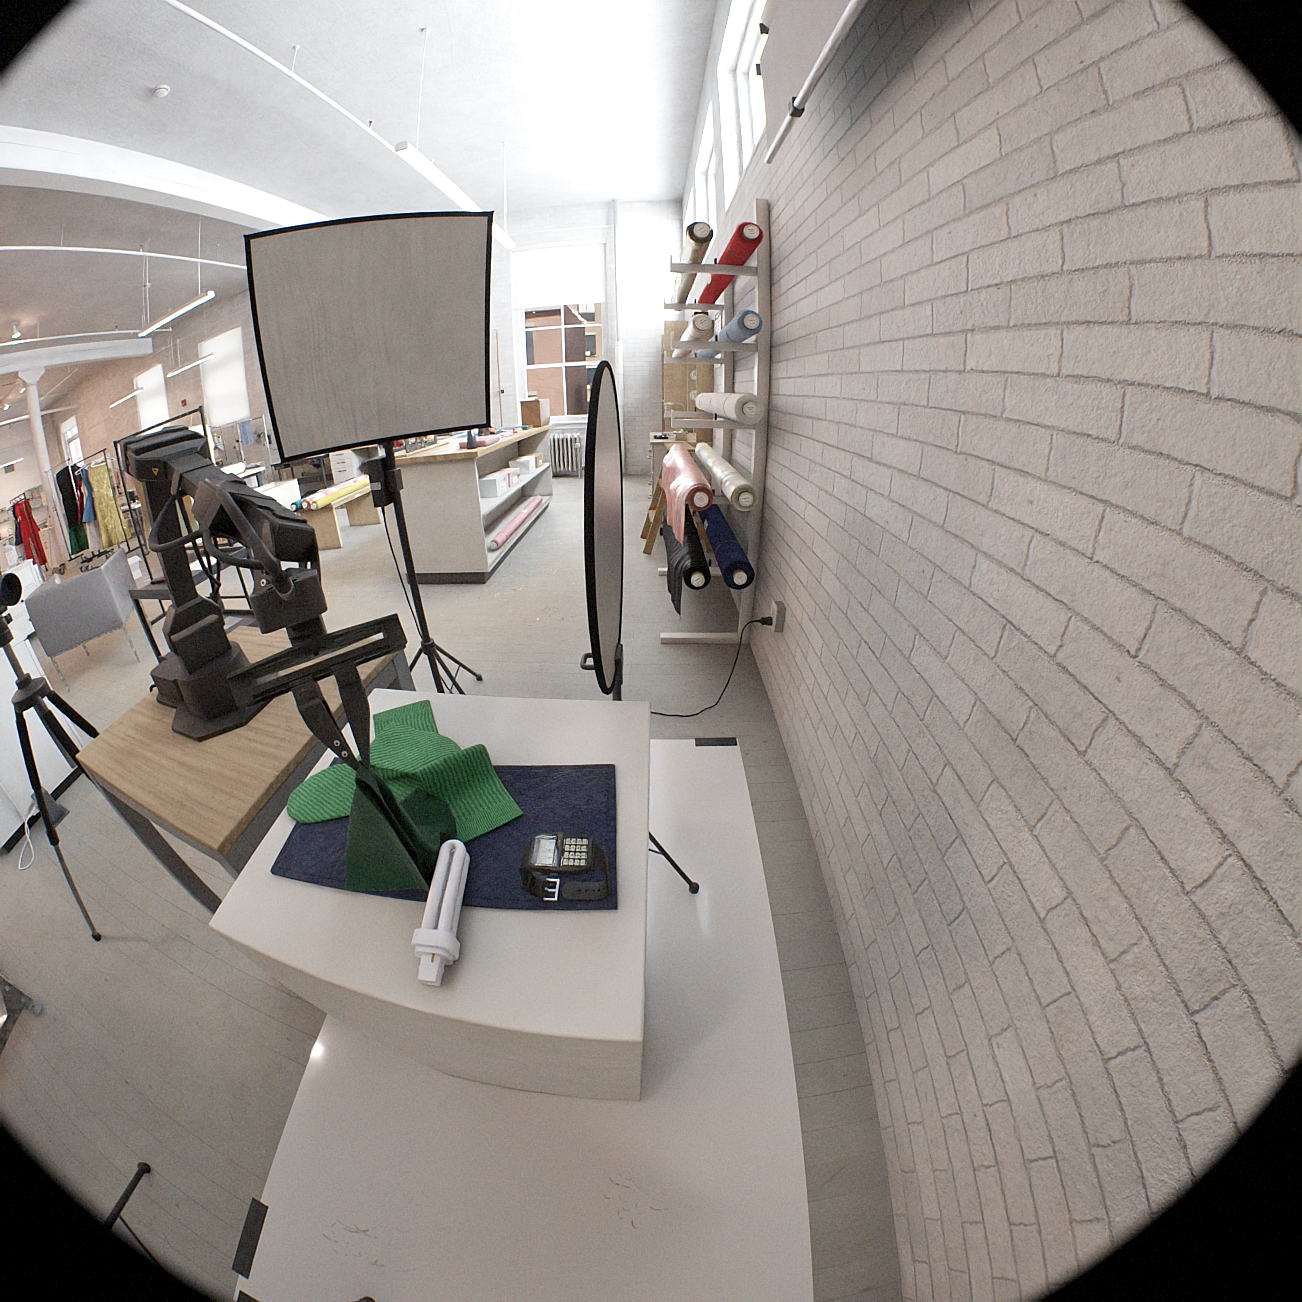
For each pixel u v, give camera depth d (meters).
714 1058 0.669
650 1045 0.708
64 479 3.575
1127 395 0.266
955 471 0.619
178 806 0.370
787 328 1.430
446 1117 0.515
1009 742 0.482
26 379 2.881
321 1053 0.580
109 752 0.415
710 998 0.807
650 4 1.333
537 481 4.889
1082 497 0.359
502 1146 0.474
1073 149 0.197
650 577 3.091
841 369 1.032
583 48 1.801
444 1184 0.370
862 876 0.864
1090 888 0.281
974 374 0.529
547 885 0.351
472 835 0.398
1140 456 0.266
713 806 1.369
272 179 2.581
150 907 0.755
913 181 0.525
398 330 0.896
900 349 0.733
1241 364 0.123
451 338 0.971
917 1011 0.516
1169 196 0.119
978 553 0.574
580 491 5.679
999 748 0.501
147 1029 0.426
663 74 2.149
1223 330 0.129
